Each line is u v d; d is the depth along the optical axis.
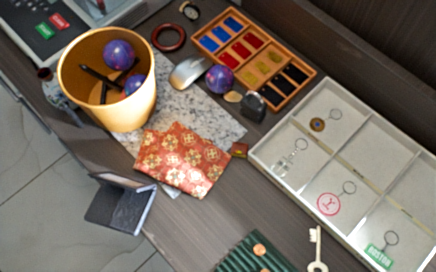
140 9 0.915
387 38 0.746
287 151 0.804
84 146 0.821
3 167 1.762
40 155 1.784
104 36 0.786
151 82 0.758
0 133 1.835
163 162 0.781
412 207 0.750
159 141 0.817
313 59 0.889
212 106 0.854
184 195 0.772
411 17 0.675
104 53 0.765
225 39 0.926
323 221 0.715
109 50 0.758
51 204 1.686
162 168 0.772
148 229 0.745
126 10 0.887
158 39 0.937
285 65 0.888
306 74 0.881
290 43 0.915
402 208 0.727
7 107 1.894
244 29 0.924
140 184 0.729
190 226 0.746
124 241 1.614
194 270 0.712
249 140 0.821
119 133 0.830
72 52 0.765
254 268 0.709
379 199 0.731
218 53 0.910
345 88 0.871
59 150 1.793
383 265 0.703
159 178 0.769
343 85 0.869
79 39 0.763
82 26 0.865
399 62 0.763
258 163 0.765
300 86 0.850
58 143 1.808
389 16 0.708
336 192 0.765
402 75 0.725
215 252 0.725
